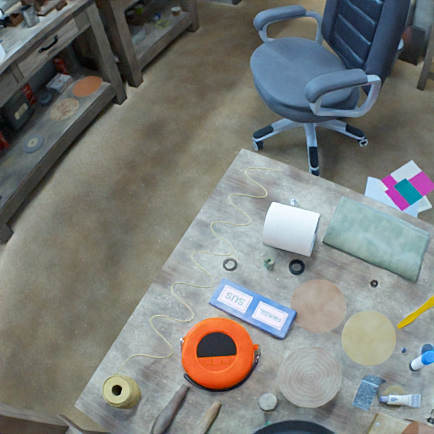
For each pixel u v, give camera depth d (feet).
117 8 6.590
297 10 5.794
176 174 6.912
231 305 2.766
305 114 5.524
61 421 2.319
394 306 2.668
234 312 2.740
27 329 5.660
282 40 6.253
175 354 2.667
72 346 5.473
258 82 5.760
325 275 2.858
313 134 6.532
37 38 5.208
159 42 8.252
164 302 2.877
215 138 7.258
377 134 6.975
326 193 3.222
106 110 8.030
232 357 2.508
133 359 2.671
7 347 5.516
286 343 2.632
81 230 6.517
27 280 6.117
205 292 2.888
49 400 5.046
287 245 2.790
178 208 6.541
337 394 2.404
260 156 3.486
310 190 3.252
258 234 3.091
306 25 9.066
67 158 7.433
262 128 6.828
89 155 7.396
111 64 7.216
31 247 6.447
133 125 7.679
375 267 2.843
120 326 5.586
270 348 2.627
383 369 2.445
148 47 8.029
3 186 6.402
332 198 3.192
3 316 5.804
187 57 8.705
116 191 6.861
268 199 3.246
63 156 7.477
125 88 8.347
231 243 3.074
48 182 7.170
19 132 7.105
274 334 2.632
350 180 6.497
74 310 5.774
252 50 8.619
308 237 2.698
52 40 5.643
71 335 5.565
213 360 2.509
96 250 6.286
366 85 5.388
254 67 5.917
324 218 3.104
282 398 2.437
